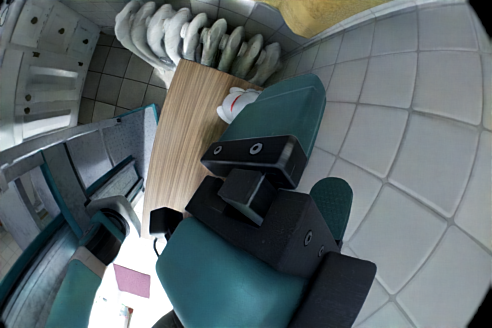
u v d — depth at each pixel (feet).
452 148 0.239
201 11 1.411
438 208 0.264
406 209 0.396
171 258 0.170
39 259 0.537
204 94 1.011
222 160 0.180
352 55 0.823
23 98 0.932
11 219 0.573
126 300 5.681
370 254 0.479
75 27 1.332
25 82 0.864
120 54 2.651
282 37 1.531
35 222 0.677
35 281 0.417
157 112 2.967
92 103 2.870
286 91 0.219
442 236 0.216
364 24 0.685
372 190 0.581
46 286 0.504
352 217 0.644
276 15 1.153
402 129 0.476
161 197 1.203
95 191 1.667
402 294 0.261
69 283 0.518
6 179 0.381
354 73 0.803
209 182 0.230
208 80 0.984
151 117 2.906
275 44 1.377
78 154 2.072
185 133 1.076
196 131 1.085
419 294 0.199
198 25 1.175
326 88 1.073
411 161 0.418
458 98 0.195
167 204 1.232
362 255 0.513
